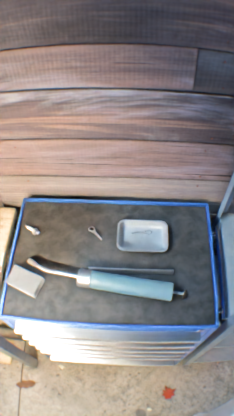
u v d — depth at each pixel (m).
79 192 1.240
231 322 0.968
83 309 0.998
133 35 0.708
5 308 1.000
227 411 1.106
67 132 0.990
